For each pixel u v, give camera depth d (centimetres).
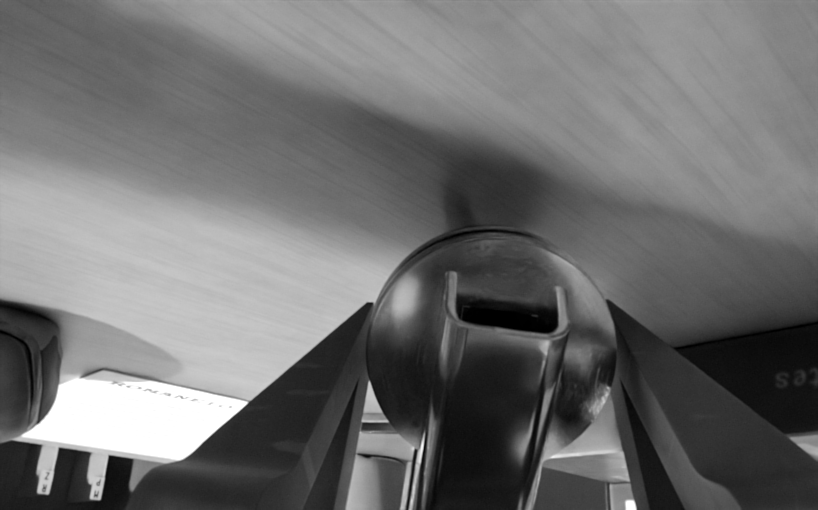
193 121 13.2
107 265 19.8
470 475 13.2
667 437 12.1
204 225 17.2
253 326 24.2
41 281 21.1
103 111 13.1
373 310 14.8
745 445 11.4
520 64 11.4
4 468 206.2
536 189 15.0
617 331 14.7
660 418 12.4
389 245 17.9
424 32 10.9
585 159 13.9
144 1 10.5
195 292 21.4
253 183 15.3
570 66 11.4
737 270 18.4
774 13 10.2
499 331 12.5
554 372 12.7
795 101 12.0
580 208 15.7
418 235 17.3
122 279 20.7
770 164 13.8
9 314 22.7
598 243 17.3
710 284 19.3
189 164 14.7
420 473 13.6
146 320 24.0
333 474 14.3
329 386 13.5
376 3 10.3
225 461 11.7
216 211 16.5
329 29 10.9
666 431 12.2
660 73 11.5
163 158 14.5
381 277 19.8
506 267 13.5
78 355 28.4
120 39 11.3
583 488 40.5
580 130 13.0
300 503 11.9
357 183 15.1
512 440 13.0
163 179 15.3
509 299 13.7
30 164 14.9
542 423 13.0
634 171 14.2
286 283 20.5
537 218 16.2
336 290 20.8
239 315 23.2
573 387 14.1
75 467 212.0
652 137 13.1
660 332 23.1
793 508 9.4
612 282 19.5
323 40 11.1
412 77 11.8
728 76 11.5
